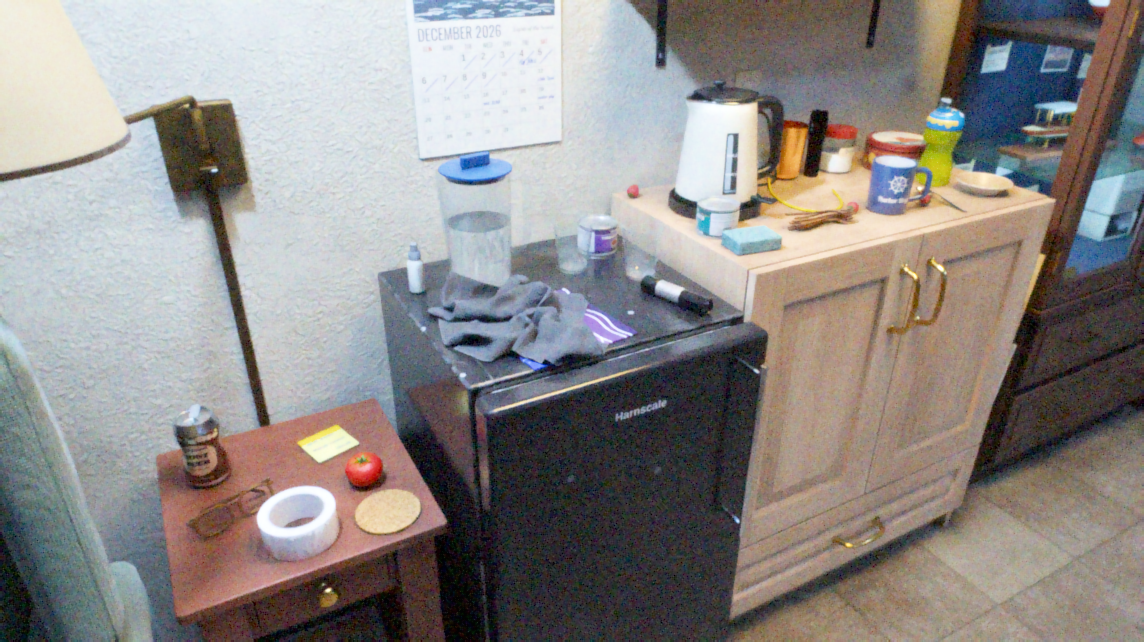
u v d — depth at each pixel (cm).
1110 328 209.8
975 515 208.3
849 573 189.3
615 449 114.8
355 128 129.4
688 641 147.3
